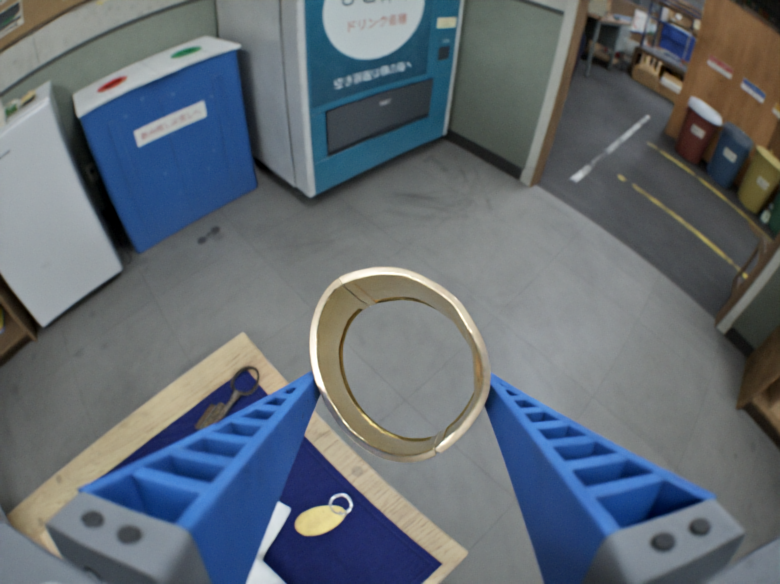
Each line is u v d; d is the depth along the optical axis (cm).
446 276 147.6
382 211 169.6
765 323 110.6
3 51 69.0
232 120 145.0
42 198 93.0
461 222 167.5
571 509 5.6
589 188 193.5
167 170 136.6
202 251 151.1
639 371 122.7
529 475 8.2
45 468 85.4
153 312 130.8
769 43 131.6
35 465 84.7
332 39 117.0
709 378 119.3
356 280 13.1
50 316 117.5
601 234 169.3
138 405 107.3
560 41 130.0
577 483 6.0
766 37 130.7
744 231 189.6
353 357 124.5
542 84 149.8
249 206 169.5
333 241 156.8
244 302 136.0
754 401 100.2
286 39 112.6
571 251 160.2
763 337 113.4
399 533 36.4
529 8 129.7
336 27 114.4
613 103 293.9
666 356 126.6
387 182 183.3
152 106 114.8
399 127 172.9
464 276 148.0
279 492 9.1
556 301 142.2
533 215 173.9
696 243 173.1
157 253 149.7
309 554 34.3
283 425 9.9
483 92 176.1
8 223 85.1
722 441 101.0
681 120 250.9
